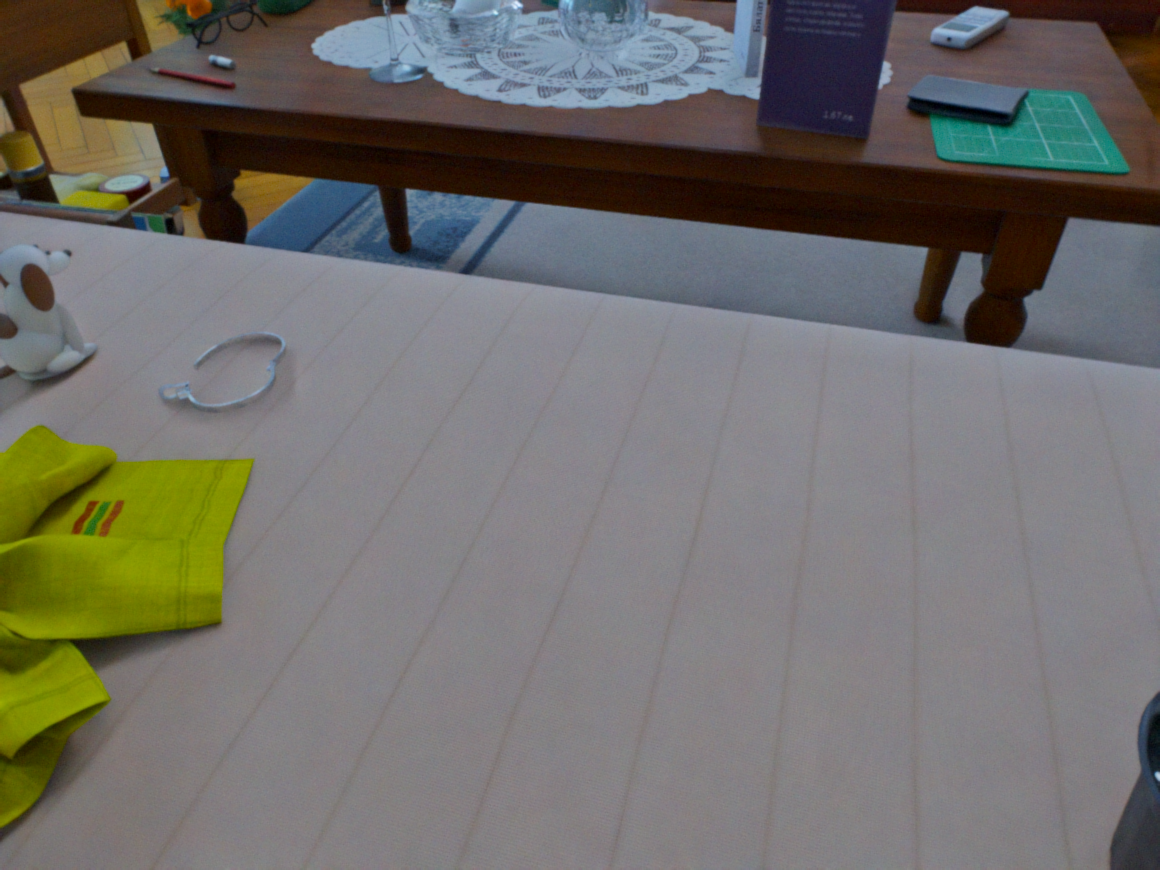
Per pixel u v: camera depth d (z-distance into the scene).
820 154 0.882
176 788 0.333
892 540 0.427
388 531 0.437
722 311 0.605
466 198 1.937
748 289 1.610
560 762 0.339
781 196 0.955
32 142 1.463
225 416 0.512
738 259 1.700
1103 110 0.967
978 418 0.498
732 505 0.448
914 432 0.490
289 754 0.343
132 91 1.069
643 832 0.317
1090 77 1.055
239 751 0.345
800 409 0.507
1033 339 1.467
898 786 0.329
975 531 0.431
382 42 1.209
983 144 0.888
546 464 0.475
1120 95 1.004
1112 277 1.624
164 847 0.315
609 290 1.615
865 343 0.562
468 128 0.962
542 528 0.437
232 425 0.505
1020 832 0.315
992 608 0.394
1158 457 0.470
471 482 0.464
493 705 0.359
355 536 0.435
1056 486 0.454
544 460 0.477
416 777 0.335
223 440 0.495
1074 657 0.373
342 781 0.334
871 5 0.838
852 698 0.359
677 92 1.029
